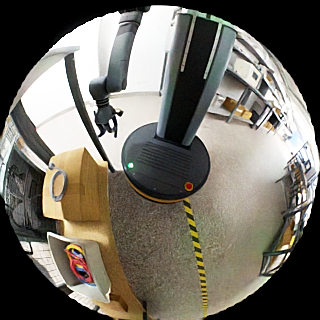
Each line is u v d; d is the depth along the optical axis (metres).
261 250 0.406
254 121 1.550
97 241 0.367
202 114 0.411
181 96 0.370
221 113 1.299
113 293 0.167
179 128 0.528
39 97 0.493
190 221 0.654
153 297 0.260
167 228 0.619
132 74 1.100
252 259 0.376
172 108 0.439
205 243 0.566
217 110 1.325
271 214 0.664
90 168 0.465
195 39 0.120
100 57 0.645
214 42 0.101
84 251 0.198
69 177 0.329
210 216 0.681
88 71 0.708
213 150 1.028
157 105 1.349
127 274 0.390
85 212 0.310
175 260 0.493
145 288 0.325
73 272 0.145
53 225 0.366
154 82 1.312
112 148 0.887
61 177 0.321
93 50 0.430
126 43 0.124
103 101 0.288
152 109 1.274
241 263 0.394
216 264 0.450
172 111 0.453
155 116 1.193
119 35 0.089
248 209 0.716
